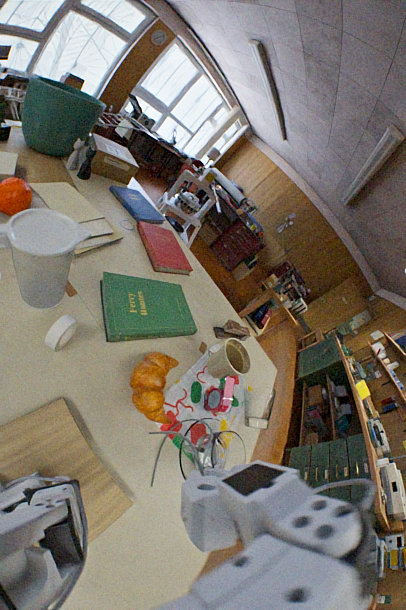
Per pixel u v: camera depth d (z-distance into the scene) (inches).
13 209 6.95
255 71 51.90
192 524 2.33
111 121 64.08
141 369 9.71
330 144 71.07
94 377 8.80
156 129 103.69
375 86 18.98
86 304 10.60
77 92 10.28
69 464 5.14
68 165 14.41
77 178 15.35
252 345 24.77
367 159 55.10
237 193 100.07
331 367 88.22
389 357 82.74
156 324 13.11
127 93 60.57
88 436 6.85
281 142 124.25
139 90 64.40
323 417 84.36
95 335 10.13
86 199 14.11
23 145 9.70
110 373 9.67
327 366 89.29
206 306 21.56
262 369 23.27
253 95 80.19
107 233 14.34
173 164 148.74
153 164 122.96
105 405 8.43
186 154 118.47
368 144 46.34
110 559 3.35
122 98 62.21
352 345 123.43
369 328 122.58
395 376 65.28
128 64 41.28
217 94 94.52
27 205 7.84
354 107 34.51
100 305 11.43
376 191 67.96
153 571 3.86
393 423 50.97
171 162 145.01
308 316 192.46
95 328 10.35
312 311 188.59
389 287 133.90
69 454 5.41
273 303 113.71
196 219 63.40
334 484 3.23
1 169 6.22
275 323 131.06
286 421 71.99
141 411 8.92
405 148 30.68
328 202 148.26
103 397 8.59
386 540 15.42
